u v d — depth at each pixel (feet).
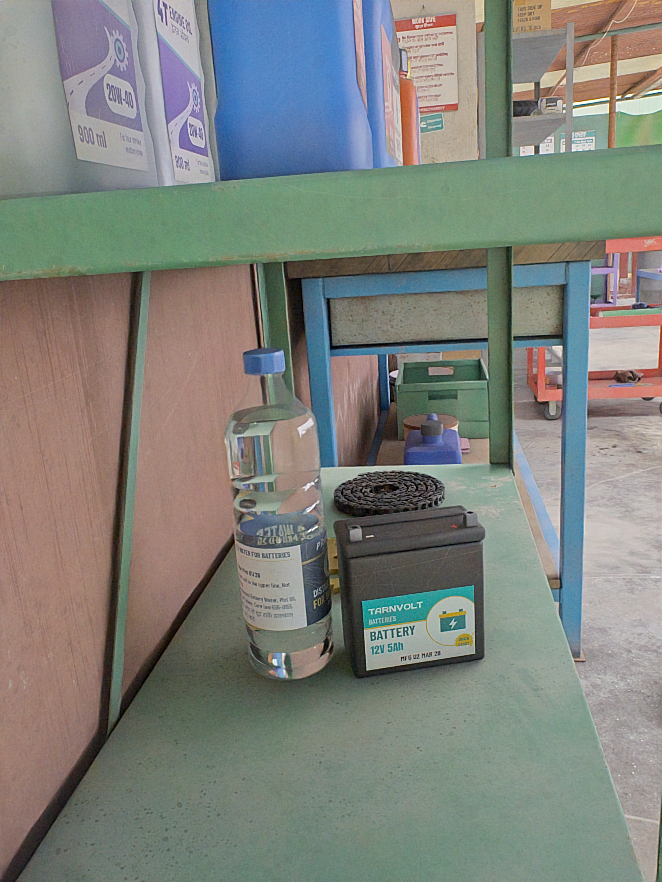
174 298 2.541
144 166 1.210
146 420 2.266
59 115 0.971
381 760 1.697
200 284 2.826
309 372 4.549
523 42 11.866
